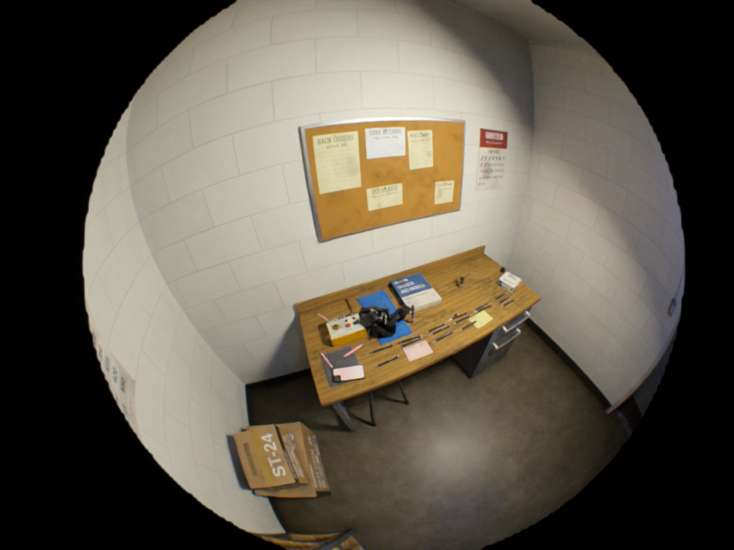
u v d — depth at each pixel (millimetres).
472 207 1503
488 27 751
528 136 1365
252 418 1325
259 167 863
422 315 1283
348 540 496
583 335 1346
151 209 665
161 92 374
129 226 550
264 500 670
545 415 1205
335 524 676
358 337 1158
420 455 1163
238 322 1214
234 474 644
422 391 1597
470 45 833
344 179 1046
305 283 1283
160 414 415
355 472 1069
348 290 1401
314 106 817
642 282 760
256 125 756
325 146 924
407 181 1186
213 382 1049
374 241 1329
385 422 1400
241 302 1160
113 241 408
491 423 1284
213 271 995
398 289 1416
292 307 1330
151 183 608
